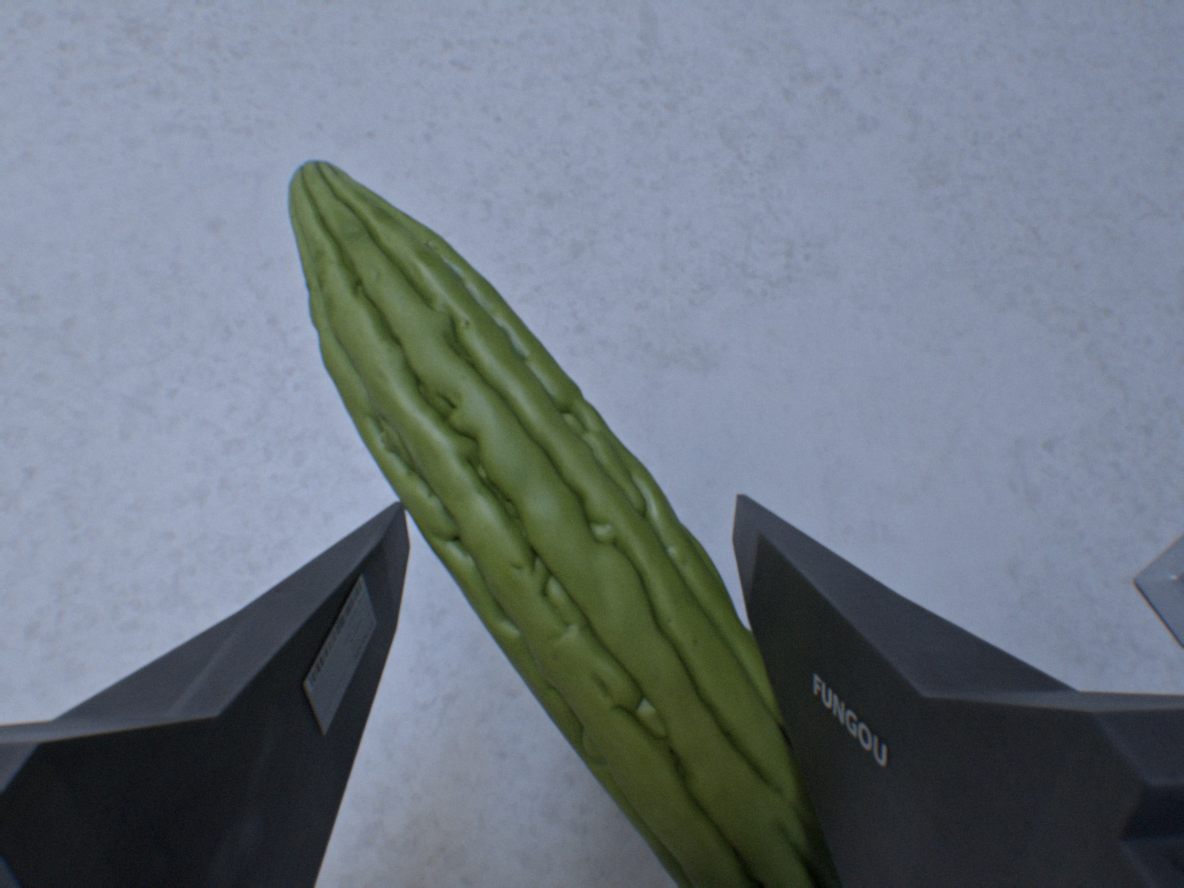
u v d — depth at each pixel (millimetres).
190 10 285
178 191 264
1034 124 334
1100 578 277
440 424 103
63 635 221
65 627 221
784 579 102
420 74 293
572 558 100
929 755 71
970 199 317
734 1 327
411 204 277
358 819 219
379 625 109
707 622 107
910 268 302
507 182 285
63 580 225
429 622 237
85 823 53
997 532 275
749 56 320
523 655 109
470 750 229
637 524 105
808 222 301
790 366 282
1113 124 341
